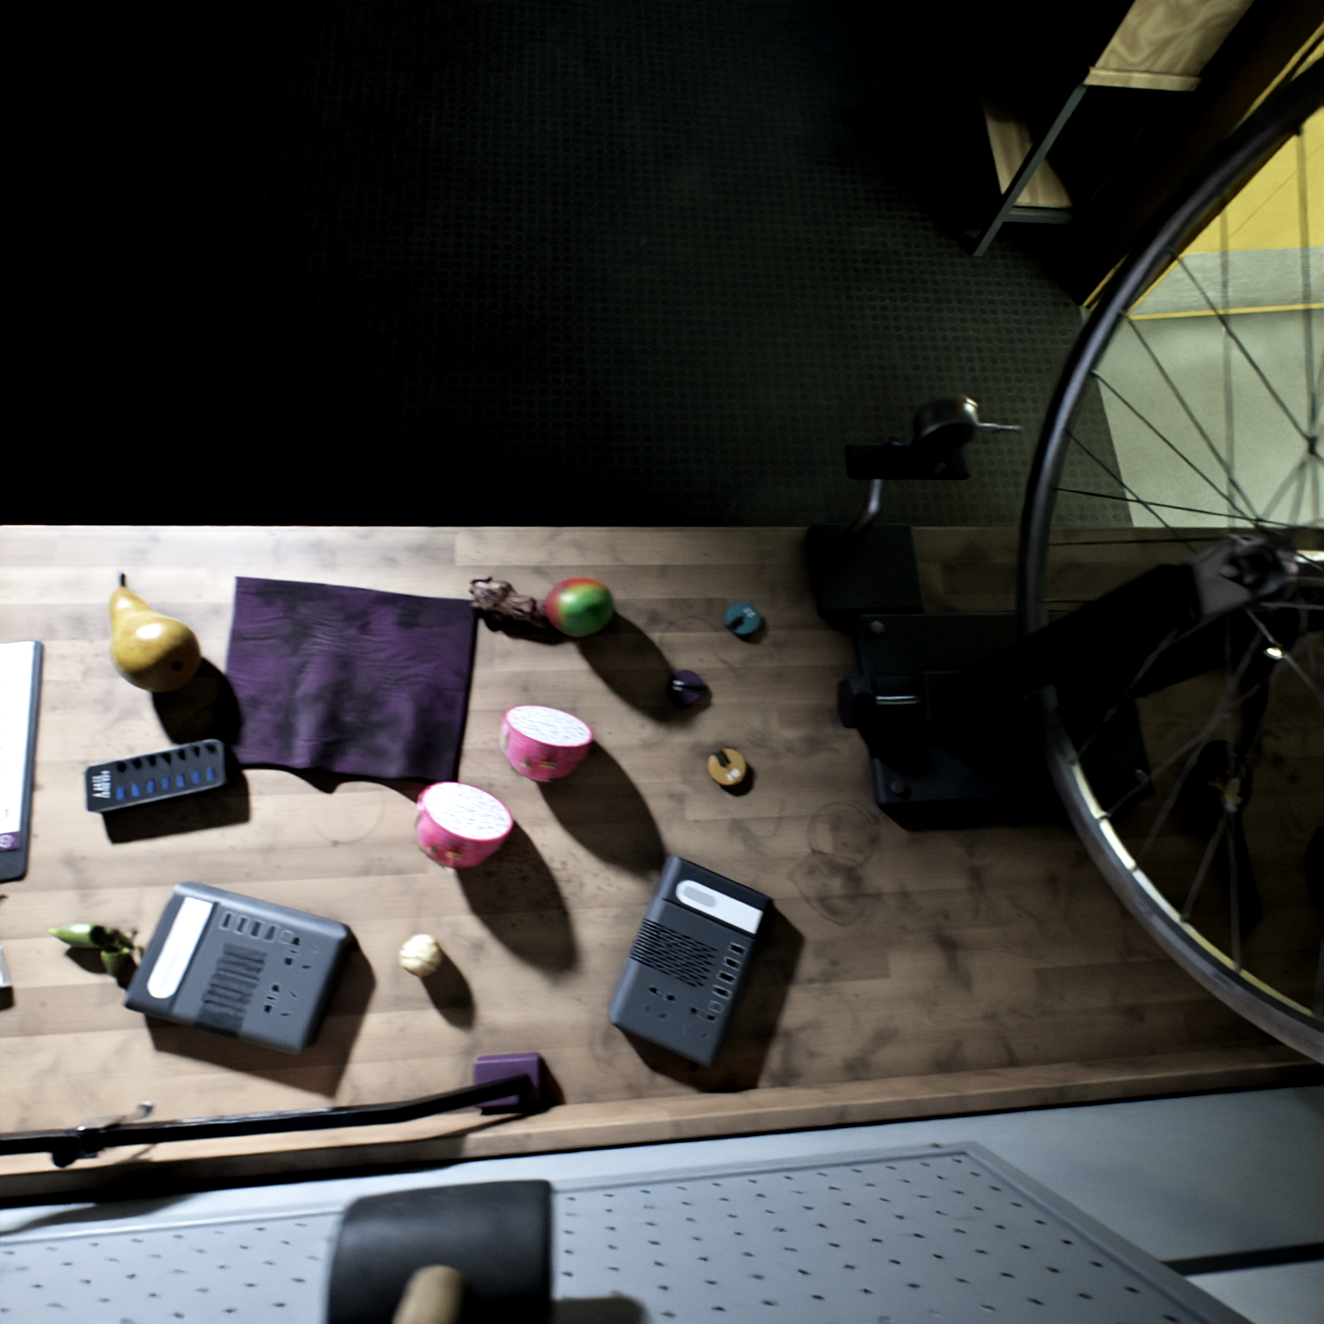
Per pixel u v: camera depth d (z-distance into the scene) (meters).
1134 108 2.041
